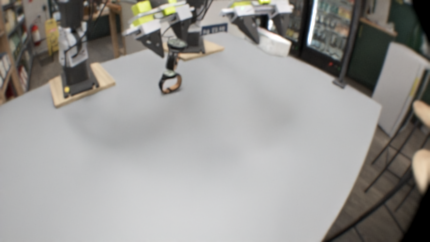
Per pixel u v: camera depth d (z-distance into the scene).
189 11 0.461
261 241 0.295
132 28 0.368
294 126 0.527
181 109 0.582
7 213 0.287
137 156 0.447
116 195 0.366
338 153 0.442
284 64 0.846
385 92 1.523
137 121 0.541
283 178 0.398
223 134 0.505
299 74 0.776
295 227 0.309
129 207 0.348
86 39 0.620
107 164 0.425
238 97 0.632
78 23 0.561
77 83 0.656
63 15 0.502
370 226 0.876
